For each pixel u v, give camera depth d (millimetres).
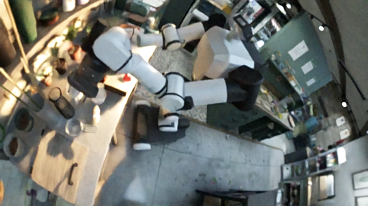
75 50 565
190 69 2466
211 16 559
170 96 372
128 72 313
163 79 392
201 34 604
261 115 1552
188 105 421
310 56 1143
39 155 292
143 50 930
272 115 1503
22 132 267
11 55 119
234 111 1568
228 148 2014
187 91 410
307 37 956
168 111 984
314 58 1134
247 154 2181
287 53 1264
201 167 1620
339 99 2453
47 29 249
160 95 395
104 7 729
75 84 298
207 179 1569
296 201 1531
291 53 1239
